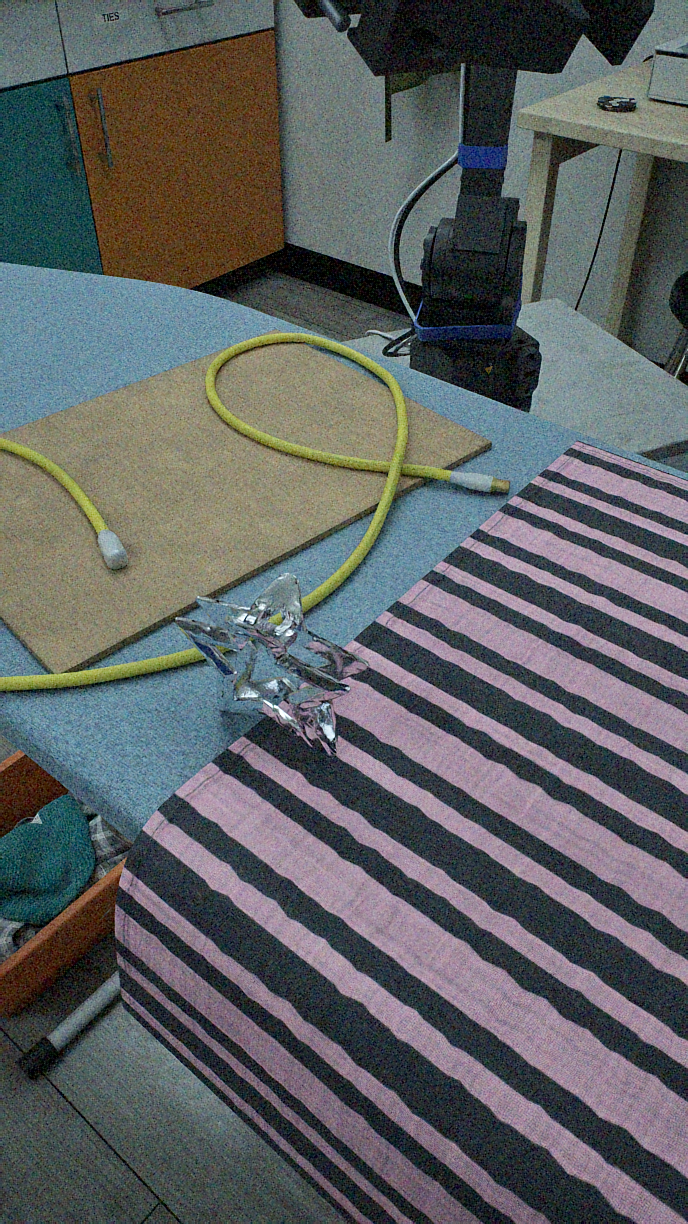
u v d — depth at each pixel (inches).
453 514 20.65
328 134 102.53
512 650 17.39
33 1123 43.56
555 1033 12.05
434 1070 11.91
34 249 87.85
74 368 25.71
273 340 26.28
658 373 39.14
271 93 101.86
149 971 15.03
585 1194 10.86
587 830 14.43
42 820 51.94
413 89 93.16
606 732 15.90
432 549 19.72
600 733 15.88
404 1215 12.72
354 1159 13.03
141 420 23.33
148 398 24.15
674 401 37.40
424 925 13.18
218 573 18.87
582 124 62.05
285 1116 13.98
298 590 14.42
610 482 21.50
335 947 12.99
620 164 83.85
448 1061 11.90
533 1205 11.13
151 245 98.14
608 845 14.23
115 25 84.52
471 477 21.09
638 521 20.38
